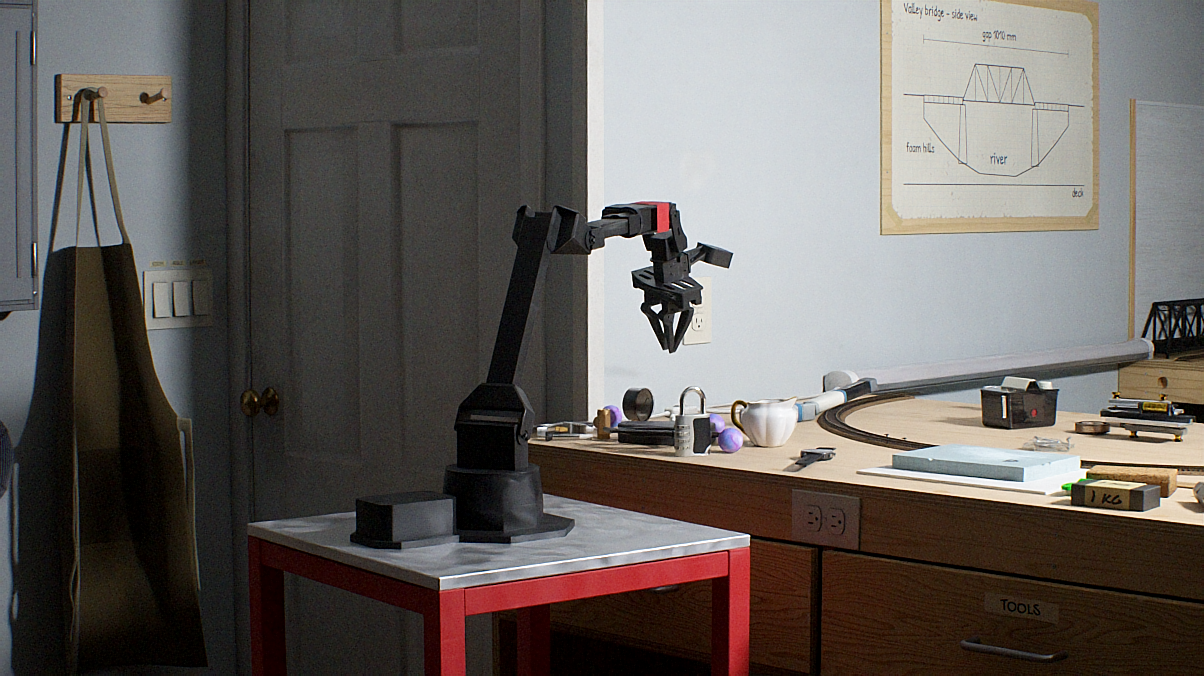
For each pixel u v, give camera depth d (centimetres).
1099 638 242.4
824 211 379.3
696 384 356.7
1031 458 274.7
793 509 276.0
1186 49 475.3
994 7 414.8
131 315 380.5
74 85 374.4
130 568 389.0
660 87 345.9
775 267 370.1
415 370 368.9
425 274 365.4
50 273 375.6
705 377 358.3
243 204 400.5
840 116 381.2
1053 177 433.8
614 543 260.1
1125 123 455.9
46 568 378.3
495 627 320.5
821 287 379.9
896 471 276.8
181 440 399.3
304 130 388.2
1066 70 435.7
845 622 269.5
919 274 401.7
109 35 381.3
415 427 369.9
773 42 366.3
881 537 266.6
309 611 395.9
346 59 377.5
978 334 417.6
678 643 290.7
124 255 379.2
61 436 373.3
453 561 247.5
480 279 354.8
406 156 367.8
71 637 364.4
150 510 385.8
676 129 349.3
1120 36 452.8
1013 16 419.9
